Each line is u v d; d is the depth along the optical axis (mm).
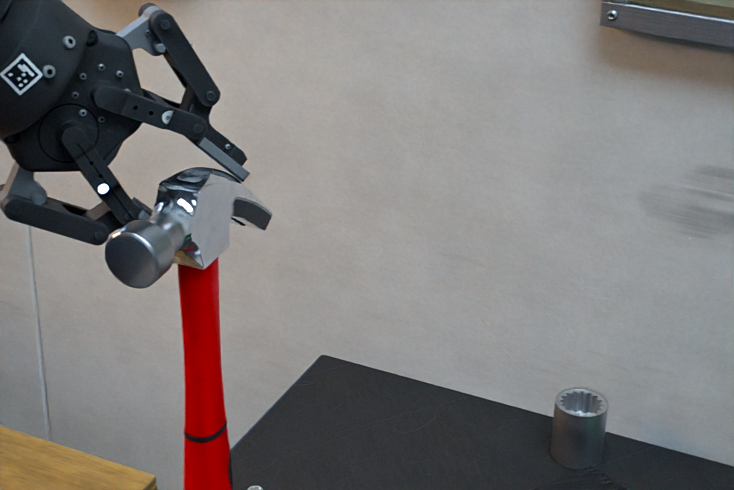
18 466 1239
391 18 1082
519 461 1107
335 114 1139
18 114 711
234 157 801
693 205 1040
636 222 1065
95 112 751
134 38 753
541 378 1159
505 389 1178
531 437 1135
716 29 963
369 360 1227
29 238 1342
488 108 1078
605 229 1078
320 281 1214
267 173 1191
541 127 1066
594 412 1112
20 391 1433
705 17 964
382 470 1094
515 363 1163
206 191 762
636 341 1107
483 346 1170
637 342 1107
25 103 707
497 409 1169
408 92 1102
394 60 1096
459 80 1079
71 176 1285
